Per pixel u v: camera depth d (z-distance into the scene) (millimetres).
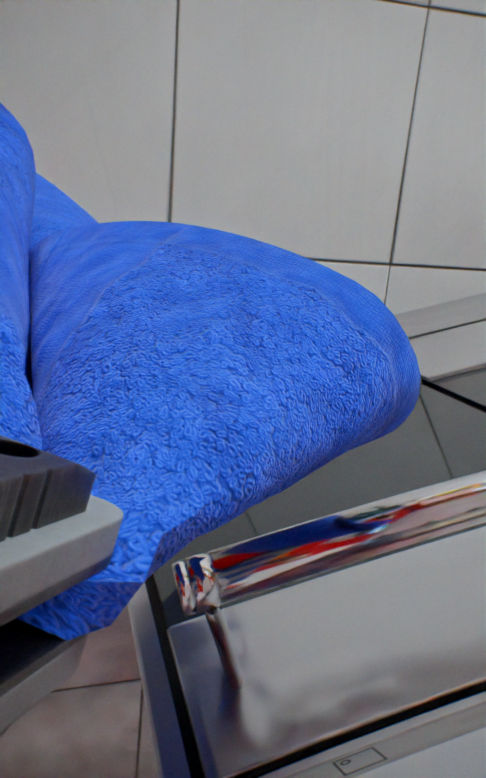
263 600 361
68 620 82
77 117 861
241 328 131
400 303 1048
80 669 1057
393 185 997
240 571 291
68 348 136
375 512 309
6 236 151
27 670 75
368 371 138
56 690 1057
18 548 69
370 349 140
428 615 329
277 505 470
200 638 341
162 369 120
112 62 856
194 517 96
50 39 833
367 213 997
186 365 121
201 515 98
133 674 1085
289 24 902
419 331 830
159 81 876
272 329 132
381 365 141
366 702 285
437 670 296
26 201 188
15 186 183
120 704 1091
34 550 69
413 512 310
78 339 136
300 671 308
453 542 384
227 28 883
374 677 297
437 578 355
